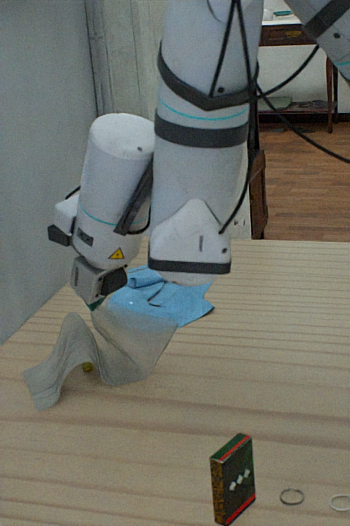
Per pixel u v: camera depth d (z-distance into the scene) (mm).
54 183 1689
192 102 932
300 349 1412
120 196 1142
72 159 1771
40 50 1617
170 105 955
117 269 1273
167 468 1138
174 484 1105
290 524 1015
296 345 1426
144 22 2188
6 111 1509
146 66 2213
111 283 1259
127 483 1115
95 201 1157
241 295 1630
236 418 1236
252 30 900
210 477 1112
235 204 3101
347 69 961
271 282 1674
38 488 1121
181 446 1183
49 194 1671
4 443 1227
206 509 1053
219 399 1288
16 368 1434
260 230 4190
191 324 1532
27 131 1585
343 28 918
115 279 1264
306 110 6213
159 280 1708
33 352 1483
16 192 1554
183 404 1284
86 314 1609
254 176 4004
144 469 1140
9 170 1528
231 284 1682
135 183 1134
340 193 4926
